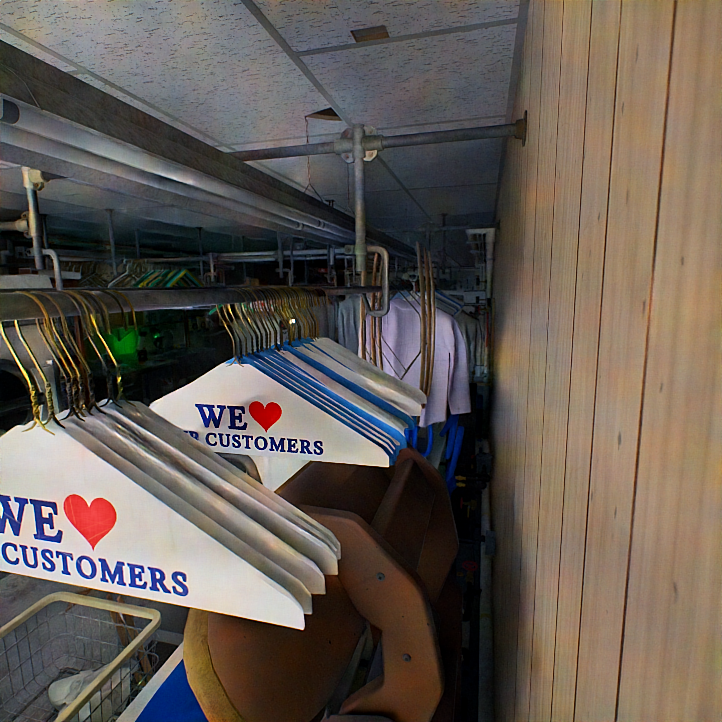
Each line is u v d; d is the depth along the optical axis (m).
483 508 2.914
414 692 0.812
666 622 0.204
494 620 2.107
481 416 4.592
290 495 0.873
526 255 0.952
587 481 0.360
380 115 1.725
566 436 0.454
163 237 5.662
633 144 0.268
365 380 0.741
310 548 0.350
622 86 0.293
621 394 0.278
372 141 1.138
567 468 0.444
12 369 2.966
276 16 1.085
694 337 0.184
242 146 2.083
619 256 0.290
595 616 0.325
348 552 0.802
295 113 1.688
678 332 0.199
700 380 0.178
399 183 2.869
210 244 6.682
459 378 2.424
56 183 2.726
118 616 1.806
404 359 2.371
